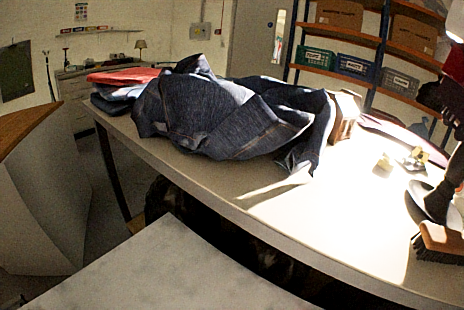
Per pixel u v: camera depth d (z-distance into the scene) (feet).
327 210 0.657
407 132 1.962
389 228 0.555
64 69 5.606
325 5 3.980
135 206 4.004
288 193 0.738
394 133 1.720
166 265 0.605
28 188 1.450
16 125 1.648
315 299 1.631
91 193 4.019
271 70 7.347
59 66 5.636
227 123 0.767
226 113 0.812
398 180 0.884
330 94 1.145
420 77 3.798
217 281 0.575
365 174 0.918
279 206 0.668
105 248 2.872
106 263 0.549
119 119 1.300
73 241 2.377
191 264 0.626
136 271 0.555
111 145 6.369
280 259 1.292
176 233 0.746
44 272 1.824
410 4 2.294
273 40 6.726
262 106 0.676
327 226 0.584
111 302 0.422
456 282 0.225
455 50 0.250
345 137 1.303
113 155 5.786
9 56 3.180
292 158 0.837
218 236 2.421
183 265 0.617
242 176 0.817
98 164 5.217
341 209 0.663
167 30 9.570
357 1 3.849
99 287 0.455
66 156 2.833
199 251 0.682
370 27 4.293
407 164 1.050
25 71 4.139
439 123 3.695
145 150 0.940
